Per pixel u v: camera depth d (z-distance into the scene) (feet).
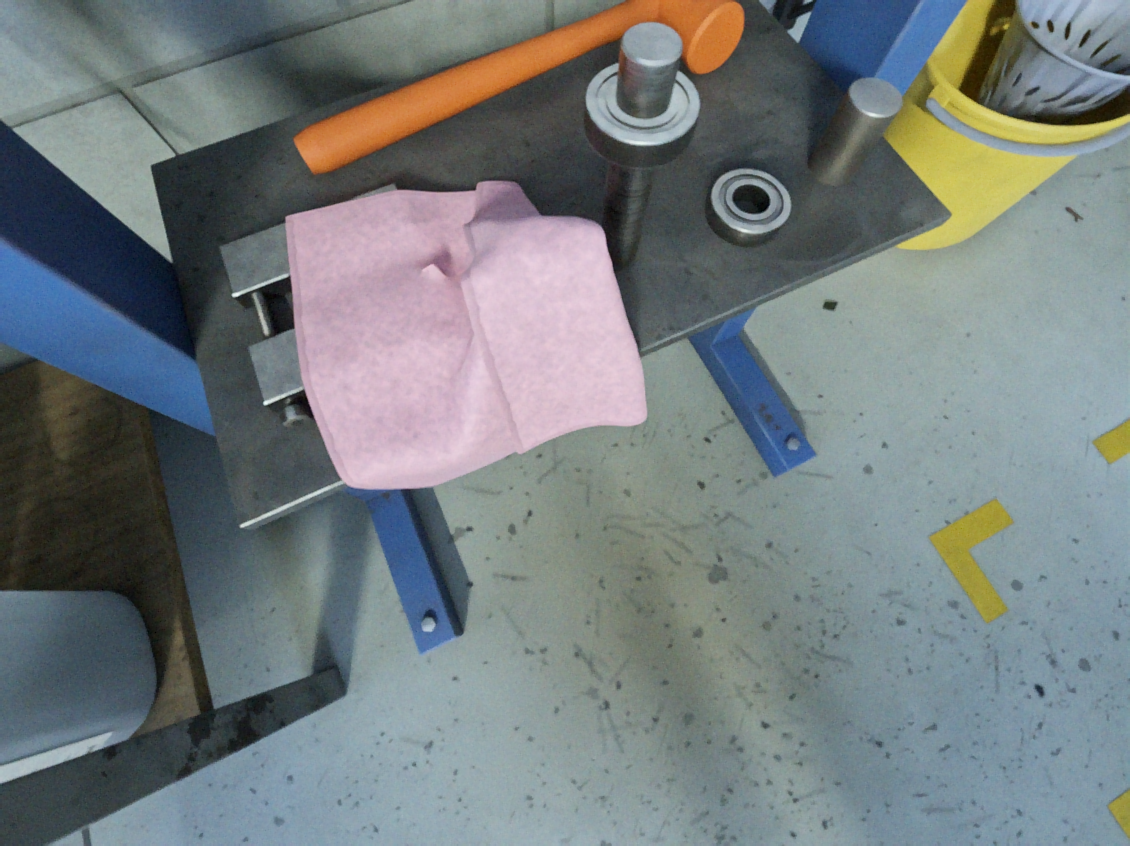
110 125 1.405
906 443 2.412
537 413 0.955
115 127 1.415
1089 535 2.272
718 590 2.183
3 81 1.215
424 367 0.907
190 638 1.528
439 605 2.001
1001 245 2.805
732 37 1.139
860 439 2.417
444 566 2.208
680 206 1.073
